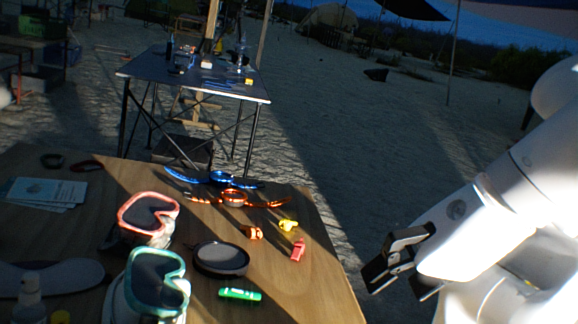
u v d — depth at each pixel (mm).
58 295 668
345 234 2811
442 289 736
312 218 1103
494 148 6330
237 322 694
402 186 3923
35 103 3959
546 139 417
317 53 15329
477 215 441
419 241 474
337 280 865
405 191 3815
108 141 3464
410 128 6428
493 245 470
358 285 2294
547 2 8404
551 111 482
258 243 934
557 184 411
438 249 460
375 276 508
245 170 2377
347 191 3528
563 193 413
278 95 6697
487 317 673
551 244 696
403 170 4388
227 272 785
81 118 3840
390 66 16671
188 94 5528
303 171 3754
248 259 833
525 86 20004
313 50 16200
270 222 1036
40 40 4258
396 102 8508
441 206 471
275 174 3550
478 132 7285
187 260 823
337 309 778
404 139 5681
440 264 474
